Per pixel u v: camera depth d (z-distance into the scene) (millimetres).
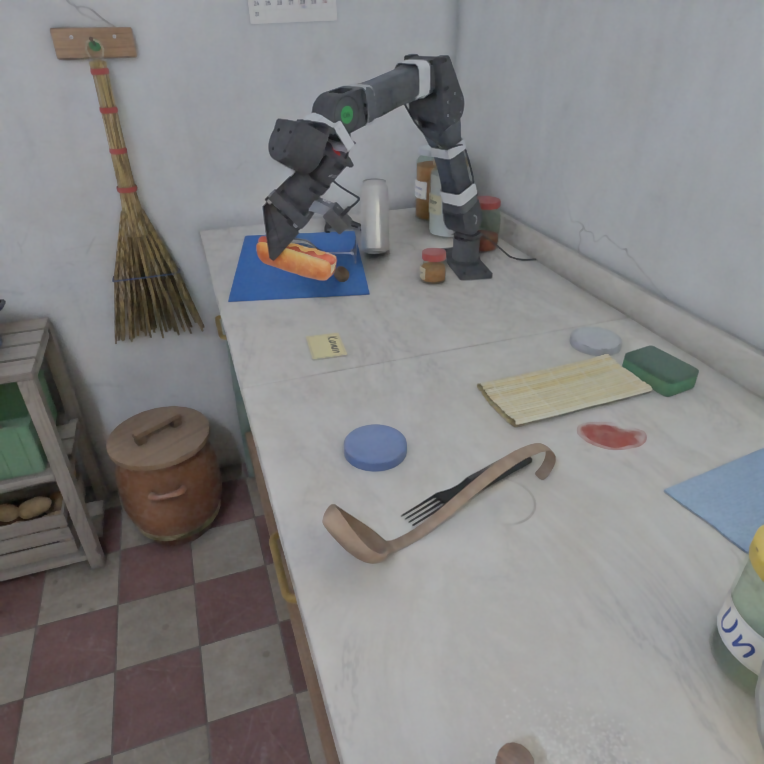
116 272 1530
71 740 1277
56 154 1419
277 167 1605
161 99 1434
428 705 492
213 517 1764
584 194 1208
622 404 868
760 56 808
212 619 1531
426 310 1151
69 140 1414
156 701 1349
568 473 739
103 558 1682
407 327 1089
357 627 555
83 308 1622
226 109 1492
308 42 1478
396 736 471
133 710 1331
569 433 809
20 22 1275
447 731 474
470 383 922
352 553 562
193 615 1542
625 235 1117
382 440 777
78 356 1685
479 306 1165
